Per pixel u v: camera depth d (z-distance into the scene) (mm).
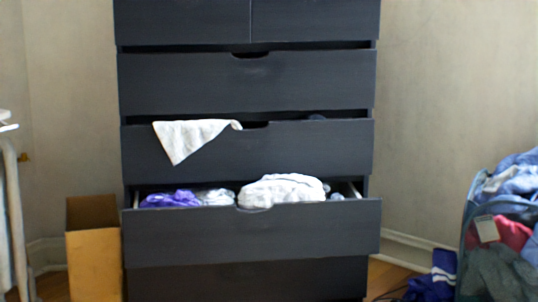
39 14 2715
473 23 2663
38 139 2849
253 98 2381
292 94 2395
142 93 2326
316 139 2439
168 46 2339
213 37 2274
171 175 2406
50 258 2974
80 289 2531
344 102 2428
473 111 2740
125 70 2298
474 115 2742
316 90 2403
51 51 2759
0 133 2726
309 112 2468
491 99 2689
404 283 2909
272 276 2553
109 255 2521
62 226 2965
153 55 2296
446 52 2749
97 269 2525
